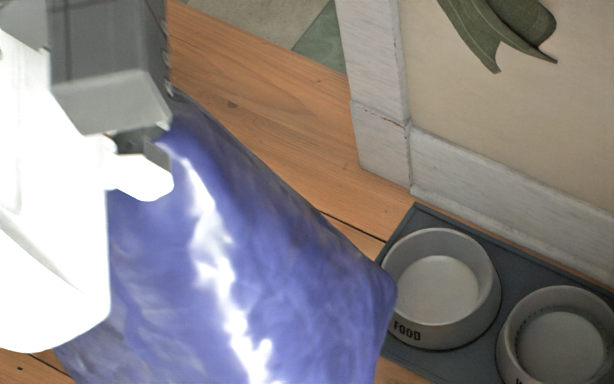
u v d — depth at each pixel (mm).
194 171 494
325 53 2071
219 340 541
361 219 1922
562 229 1815
